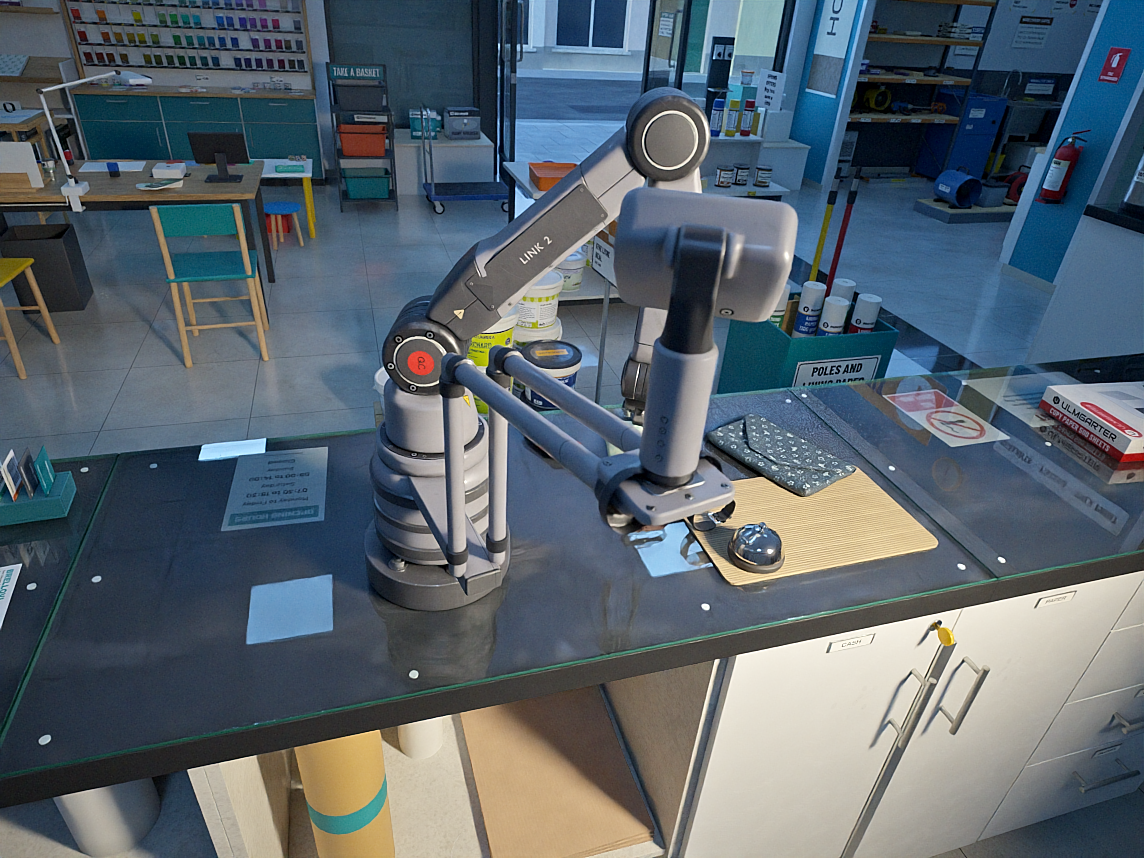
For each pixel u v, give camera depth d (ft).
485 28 22.463
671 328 1.152
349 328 13.518
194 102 20.037
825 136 25.163
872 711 3.988
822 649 3.526
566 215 2.457
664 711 4.144
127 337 12.659
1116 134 15.724
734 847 4.372
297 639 2.994
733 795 4.032
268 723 2.653
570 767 4.674
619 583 3.388
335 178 23.264
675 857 4.362
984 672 3.836
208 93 20.082
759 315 1.311
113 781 2.545
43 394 10.865
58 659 2.840
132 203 11.815
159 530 3.516
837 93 24.343
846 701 3.851
